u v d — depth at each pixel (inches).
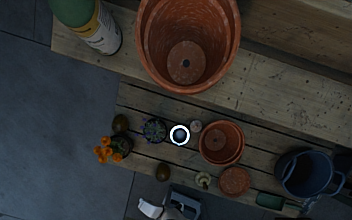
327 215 74.53
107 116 66.53
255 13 11.83
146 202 28.84
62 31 15.36
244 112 16.67
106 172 72.65
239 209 75.16
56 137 69.38
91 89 64.12
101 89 64.00
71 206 77.52
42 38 60.21
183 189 73.54
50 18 58.54
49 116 67.26
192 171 36.34
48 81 63.88
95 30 11.77
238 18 10.06
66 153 71.01
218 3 10.85
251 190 37.03
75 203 77.05
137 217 77.90
